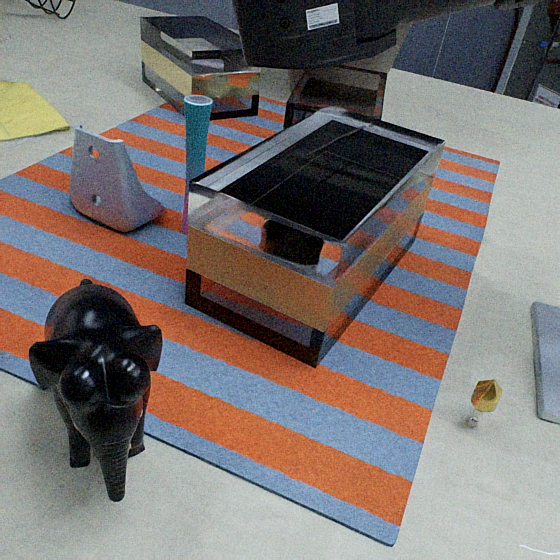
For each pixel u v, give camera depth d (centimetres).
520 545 36.9
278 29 43.9
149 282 53.6
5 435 38.7
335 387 45.8
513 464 42.2
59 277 52.4
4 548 32.7
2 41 106.7
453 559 35.7
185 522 35.4
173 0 255.6
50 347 30.4
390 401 45.3
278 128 88.5
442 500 39.0
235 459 39.1
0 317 47.2
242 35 44.8
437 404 46.1
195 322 49.9
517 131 102.7
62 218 60.4
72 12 129.8
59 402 33.4
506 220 73.9
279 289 44.6
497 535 37.4
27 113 79.4
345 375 47.0
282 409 43.2
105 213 58.5
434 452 42.2
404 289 58.0
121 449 30.7
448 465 41.4
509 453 43.0
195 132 54.2
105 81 96.4
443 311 55.8
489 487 40.3
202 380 44.5
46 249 55.6
